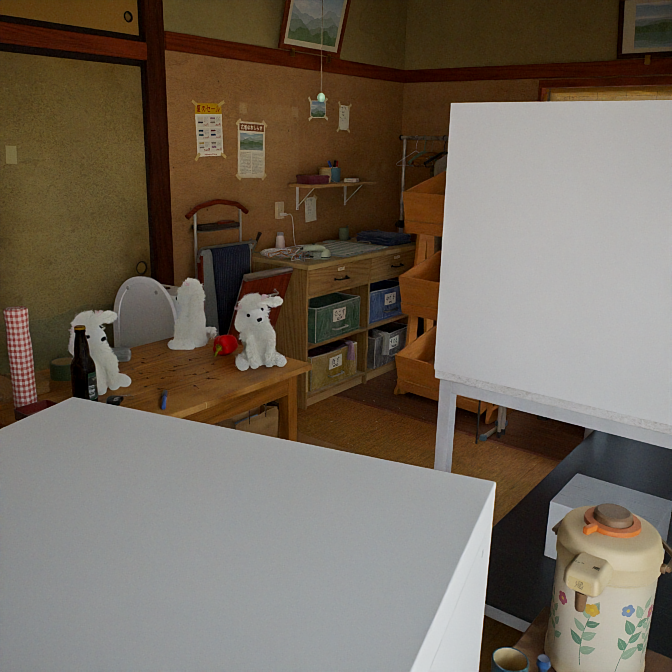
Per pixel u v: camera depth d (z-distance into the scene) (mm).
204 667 592
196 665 594
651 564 1225
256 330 2294
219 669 590
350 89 4448
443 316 1791
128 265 3379
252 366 2283
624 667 1275
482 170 1647
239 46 3633
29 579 703
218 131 3654
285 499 869
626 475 2653
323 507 852
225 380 2181
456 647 794
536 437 3544
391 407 3898
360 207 4765
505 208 1632
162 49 3280
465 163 1670
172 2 3290
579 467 2710
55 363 2188
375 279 4150
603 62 4055
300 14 3874
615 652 1264
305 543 776
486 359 1742
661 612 1878
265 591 692
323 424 3649
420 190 3810
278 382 2294
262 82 3837
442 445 1894
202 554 751
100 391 2023
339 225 4617
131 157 3281
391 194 5032
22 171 2883
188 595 684
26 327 1854
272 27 3821
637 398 1538
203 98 3538
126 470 935
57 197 3026
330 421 3690
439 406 1874
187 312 2472
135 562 734
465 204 1691
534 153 1565
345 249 4101
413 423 3687
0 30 2691
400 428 3620
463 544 781
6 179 2837
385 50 4663
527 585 1980
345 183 4285
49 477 911
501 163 1616
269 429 2996
